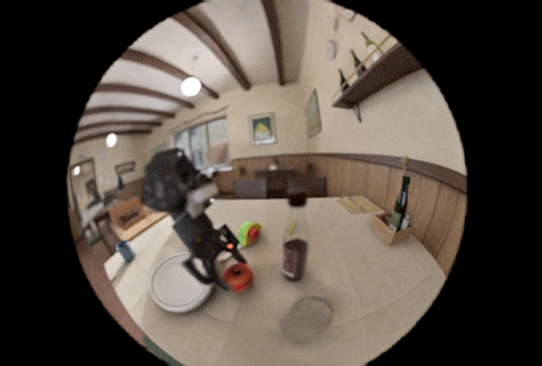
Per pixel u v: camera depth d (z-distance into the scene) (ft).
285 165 9.527
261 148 9.713
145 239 1.114
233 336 0.319
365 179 2.157
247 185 3.745
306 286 0.669
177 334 0.203
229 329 0.366
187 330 0.271
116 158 6.539
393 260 0.572
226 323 0.406
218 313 0.472
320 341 0.240
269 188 10.639
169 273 0.675
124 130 6.124
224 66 4.782
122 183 7.843
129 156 8.701
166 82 4.059
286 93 7.943
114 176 6.536
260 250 1.108
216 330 0.341
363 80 0.903
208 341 0.243
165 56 1.764
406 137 0.802
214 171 9.346
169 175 0.423
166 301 0.396
